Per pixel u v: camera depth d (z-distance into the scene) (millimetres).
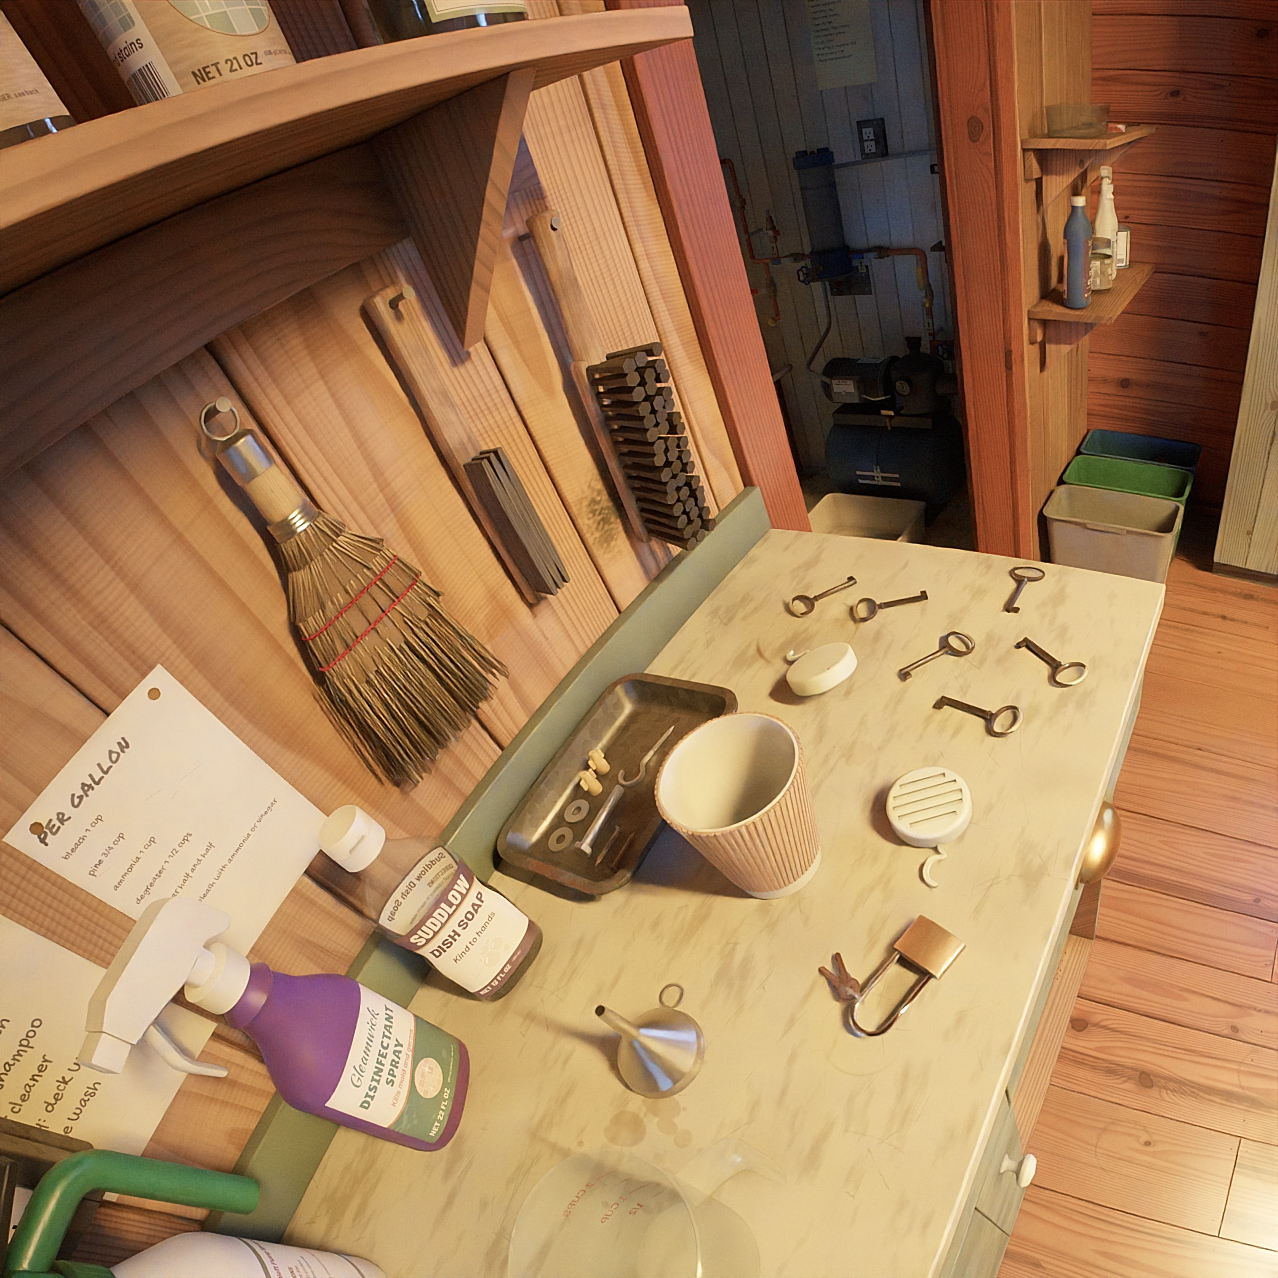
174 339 207
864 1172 409
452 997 477
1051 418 1818
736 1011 470
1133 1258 1123
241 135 130
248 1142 348
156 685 263
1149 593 697
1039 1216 1173
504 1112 427
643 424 497
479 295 343
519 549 471
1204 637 1972
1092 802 555
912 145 1572
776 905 516
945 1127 423
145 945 220
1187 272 1692
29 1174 191
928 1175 407
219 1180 262
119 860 257
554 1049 454
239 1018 272
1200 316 1787
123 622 239
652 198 482
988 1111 428
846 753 594
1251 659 1917
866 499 2254
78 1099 238
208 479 261
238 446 253
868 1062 448
